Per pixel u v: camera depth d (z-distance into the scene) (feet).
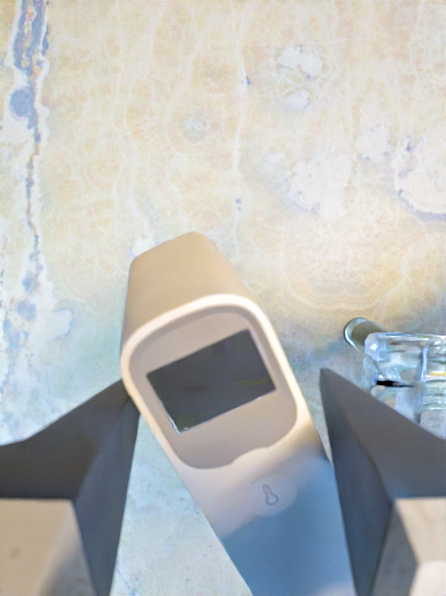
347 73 0.954
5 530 0.219
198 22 0.963
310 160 0.963
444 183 0.954
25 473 0.262
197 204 0.975
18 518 0.225
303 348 0.975
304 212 0.967
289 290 0.973
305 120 0.961
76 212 0.985
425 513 0.226
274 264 0.972
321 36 0.954
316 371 0.975
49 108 0.980
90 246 0.986
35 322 0.995
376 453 0.281
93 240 0.985
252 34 0.960
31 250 0.991
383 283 0.965
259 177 0.968
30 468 0.266
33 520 0.224
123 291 0.986
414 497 0.244
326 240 0.967
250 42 0.960
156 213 0.978
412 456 0.277
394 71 0.951
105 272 0.986
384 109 0.954
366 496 0.283
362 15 0.950
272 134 0.964
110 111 0.976
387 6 0.947
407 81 0.950
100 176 0.981
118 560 1.004
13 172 0.987
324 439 0.979
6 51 0.980
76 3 0.971
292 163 0.964
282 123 0.963
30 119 0.983
